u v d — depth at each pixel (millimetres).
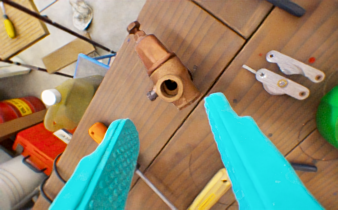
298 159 246
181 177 290
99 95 284
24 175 1080
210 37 231
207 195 271
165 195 305
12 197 992
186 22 232
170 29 238
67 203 60
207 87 247
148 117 276
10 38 813
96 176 69
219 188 264
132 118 282
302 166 238
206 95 250
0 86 1536
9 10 782
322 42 208
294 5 196
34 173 1133
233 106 246
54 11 1275
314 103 225
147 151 291
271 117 239
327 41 207
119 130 98
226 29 225
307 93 210
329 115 202
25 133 1092
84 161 80
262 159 53
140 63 258
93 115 295
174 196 301
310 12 203
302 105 228
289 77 224
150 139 284
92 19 1234
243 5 215
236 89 240
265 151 55
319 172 244
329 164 239
